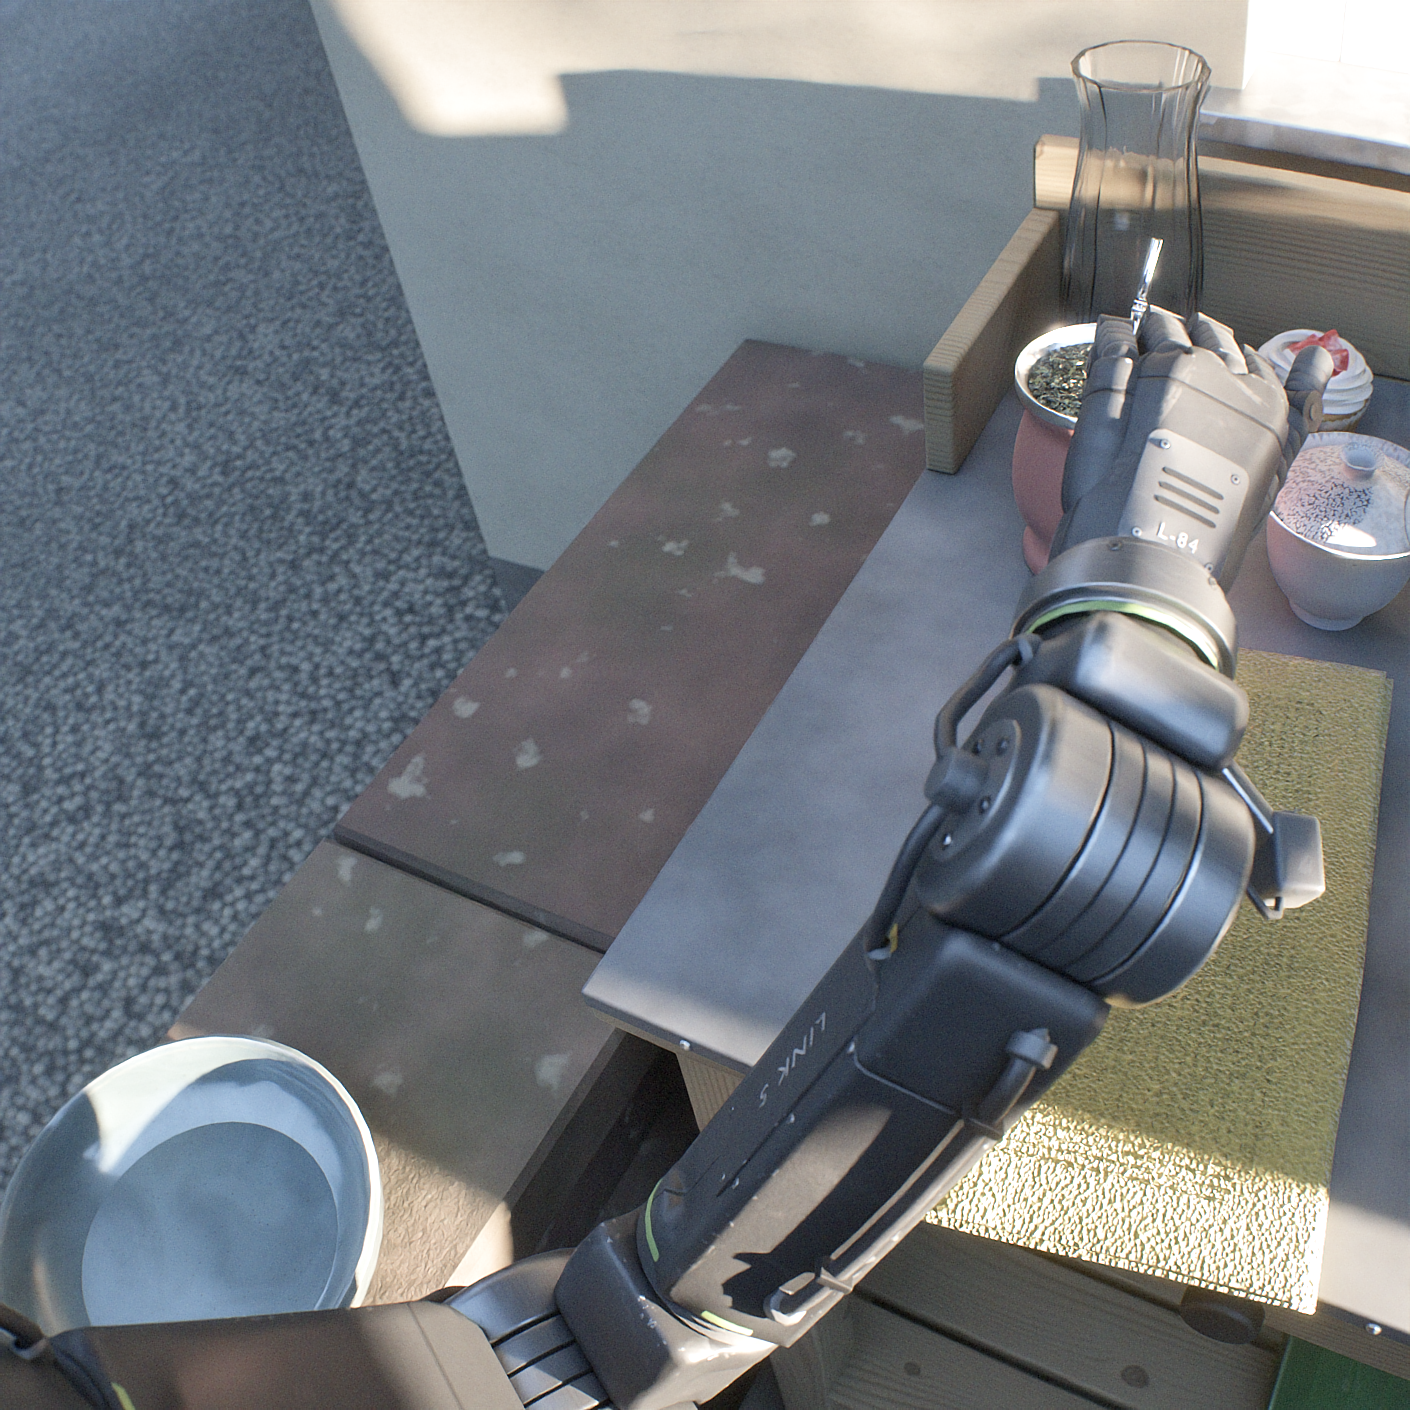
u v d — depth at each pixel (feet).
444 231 4.008
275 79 12.670
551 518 4.789
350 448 7.948
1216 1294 1.634
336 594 7.076
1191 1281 1.422
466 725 2.876
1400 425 2.277
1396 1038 1.564
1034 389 1.976
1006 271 2.397
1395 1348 1.383
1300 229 2.260
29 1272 2.125
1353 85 2.432
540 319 4.080
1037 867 1.050
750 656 2.848
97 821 6.334
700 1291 1.372
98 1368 1.034
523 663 2.965
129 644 7.160
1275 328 2.434
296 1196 2.198
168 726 6.669
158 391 8.900
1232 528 1.257
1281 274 2.347
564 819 2.659
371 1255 1.988
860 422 3.297
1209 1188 1.470
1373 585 1.851
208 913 5.832
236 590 7.273
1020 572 2.211
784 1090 1.312
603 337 3.998
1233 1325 1.620
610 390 4.152
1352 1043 1.538
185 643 7.066
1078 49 2.606
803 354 3.532
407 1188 2.209
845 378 3.428
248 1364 1.154
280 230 10.194
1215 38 2.427
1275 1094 1.522
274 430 8.255
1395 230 2.155
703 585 3.017
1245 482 1.265
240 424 8.387
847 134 3.063
